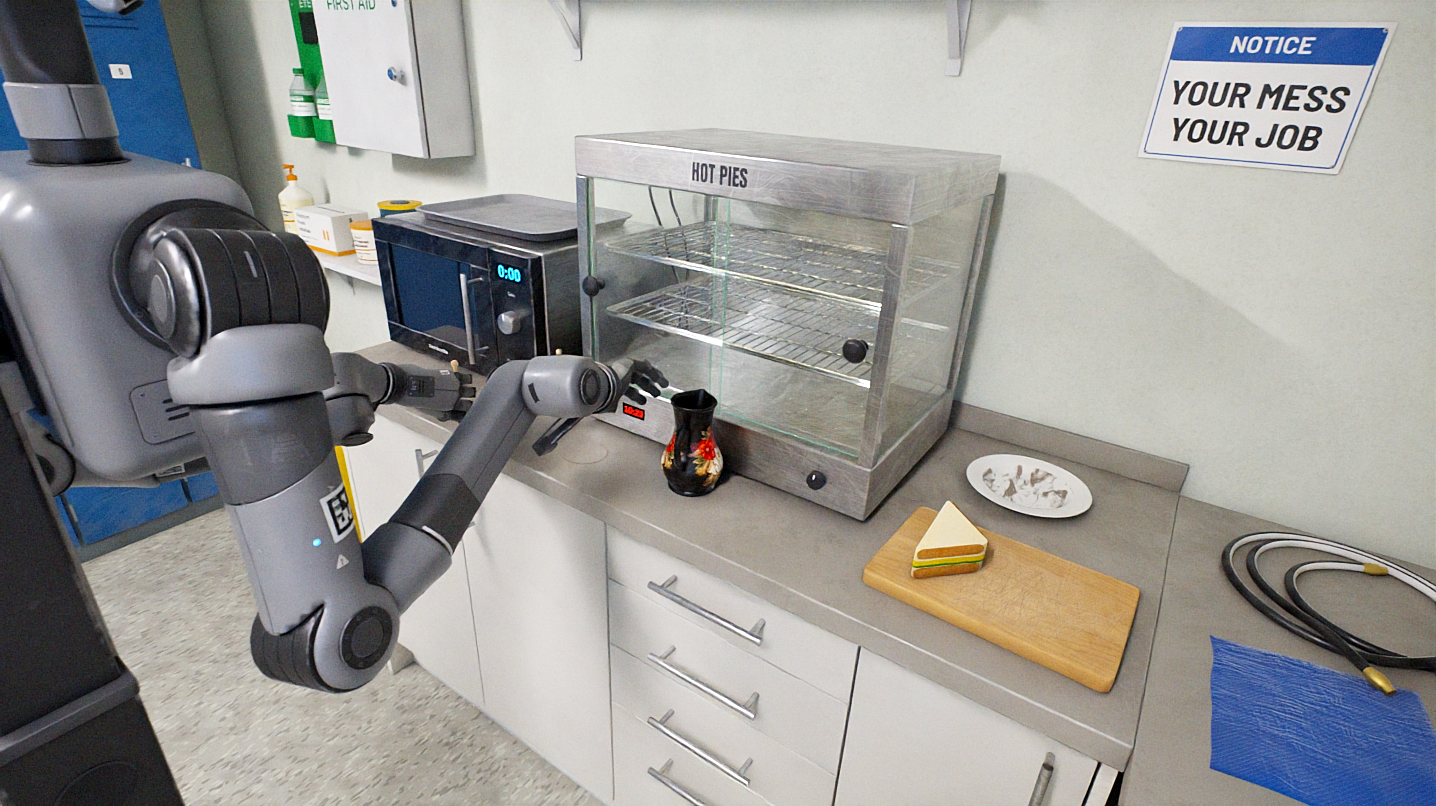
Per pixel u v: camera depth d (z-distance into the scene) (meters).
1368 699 0.783
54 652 0.623
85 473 0.845
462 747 1.714
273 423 0.528
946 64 1.169
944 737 0.897
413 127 1.762
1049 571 0.931
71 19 0.573
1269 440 1.087
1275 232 1.002
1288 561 1.011
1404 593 0.956
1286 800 0.667
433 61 1.730
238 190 0.604
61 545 0.606
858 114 1.283
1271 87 0.952
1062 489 1.149
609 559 1.179
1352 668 0.825
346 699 1.828
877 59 1.233
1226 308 1.064
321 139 2.119
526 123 1.760
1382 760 0.710
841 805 1.050
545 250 1.296
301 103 2.157
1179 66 1.000
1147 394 1.163
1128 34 1.023
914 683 0.896
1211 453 1.138
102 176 0.552
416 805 1.576
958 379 1.339
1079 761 0.797
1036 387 1.261
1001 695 0.781
